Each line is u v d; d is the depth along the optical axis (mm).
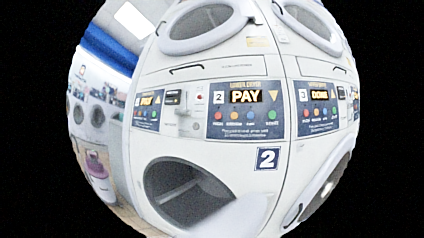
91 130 1271
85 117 1112
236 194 306
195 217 520
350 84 184
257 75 396
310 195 158
